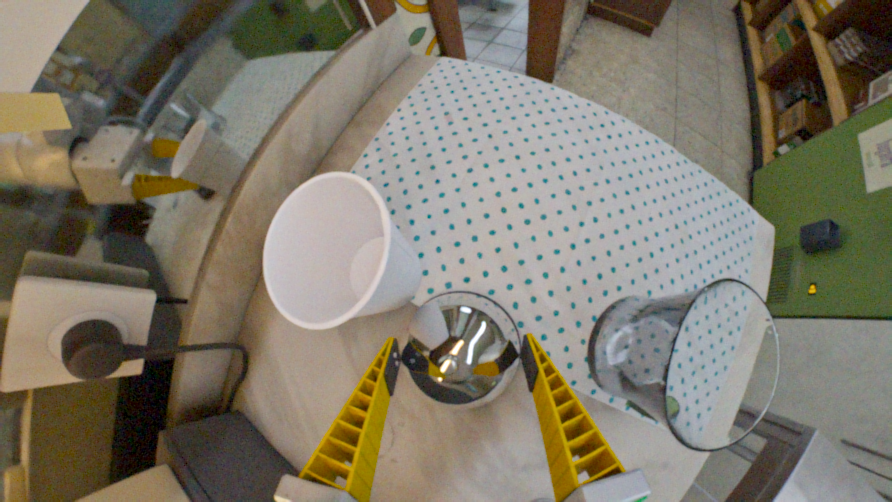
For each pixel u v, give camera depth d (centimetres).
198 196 14.5
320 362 20.9
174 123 10.0
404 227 21.5
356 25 18.1
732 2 104.6
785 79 66.9
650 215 17.6
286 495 5.7
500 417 17.4
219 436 16.1
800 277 46.0
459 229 20.6
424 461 17.6
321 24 15.2
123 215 9.1
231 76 11.9
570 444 8.0
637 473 5.5
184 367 16.5
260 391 21.6
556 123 20.7
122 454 10.8
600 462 7.4
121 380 10.8
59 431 6.4
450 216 20.9
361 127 24.8
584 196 19.1
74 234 6.6
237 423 19.4
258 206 20.1
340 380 20.2
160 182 10.9
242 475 14.1
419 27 26.1
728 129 92.2
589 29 125.6
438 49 32.5
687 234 16.4
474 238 20.2
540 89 21.7
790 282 49.9
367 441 9.4
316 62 17.7
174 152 11.0
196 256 16.4
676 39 110.5
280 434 20.4
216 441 15.3
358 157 24.0
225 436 16.6
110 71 5.4
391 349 14.9
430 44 30.3
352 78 21.5
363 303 10.9
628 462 14.1
